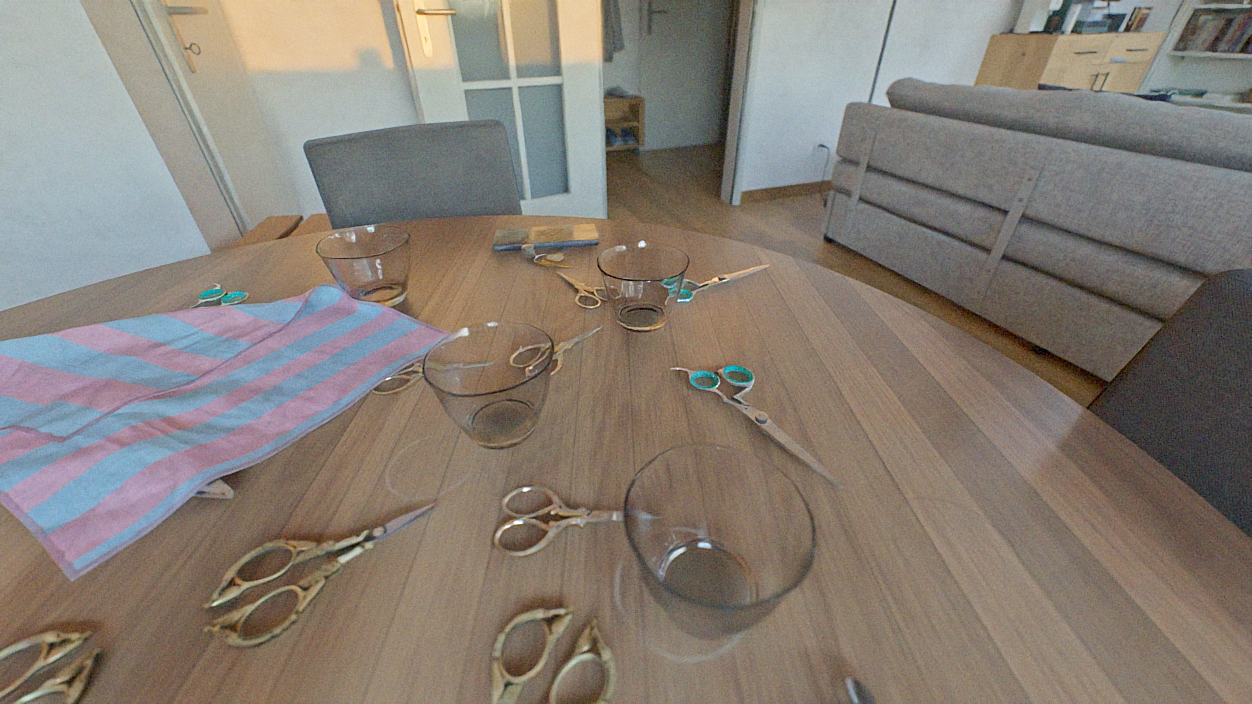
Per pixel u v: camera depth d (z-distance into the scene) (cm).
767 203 320.6
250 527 32.0
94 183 124.5
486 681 24.6
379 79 218.9
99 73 114.9
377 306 54.1
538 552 30.2
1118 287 150.7
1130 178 143.2
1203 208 131.0
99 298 57.8
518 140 241.4
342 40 207.6
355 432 39.2
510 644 26.0
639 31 393.4
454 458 36.8
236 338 50.1
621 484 34.7
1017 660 25.3
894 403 41.8
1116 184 146.4
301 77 209.2
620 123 410.5
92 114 118.0
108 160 123.1
